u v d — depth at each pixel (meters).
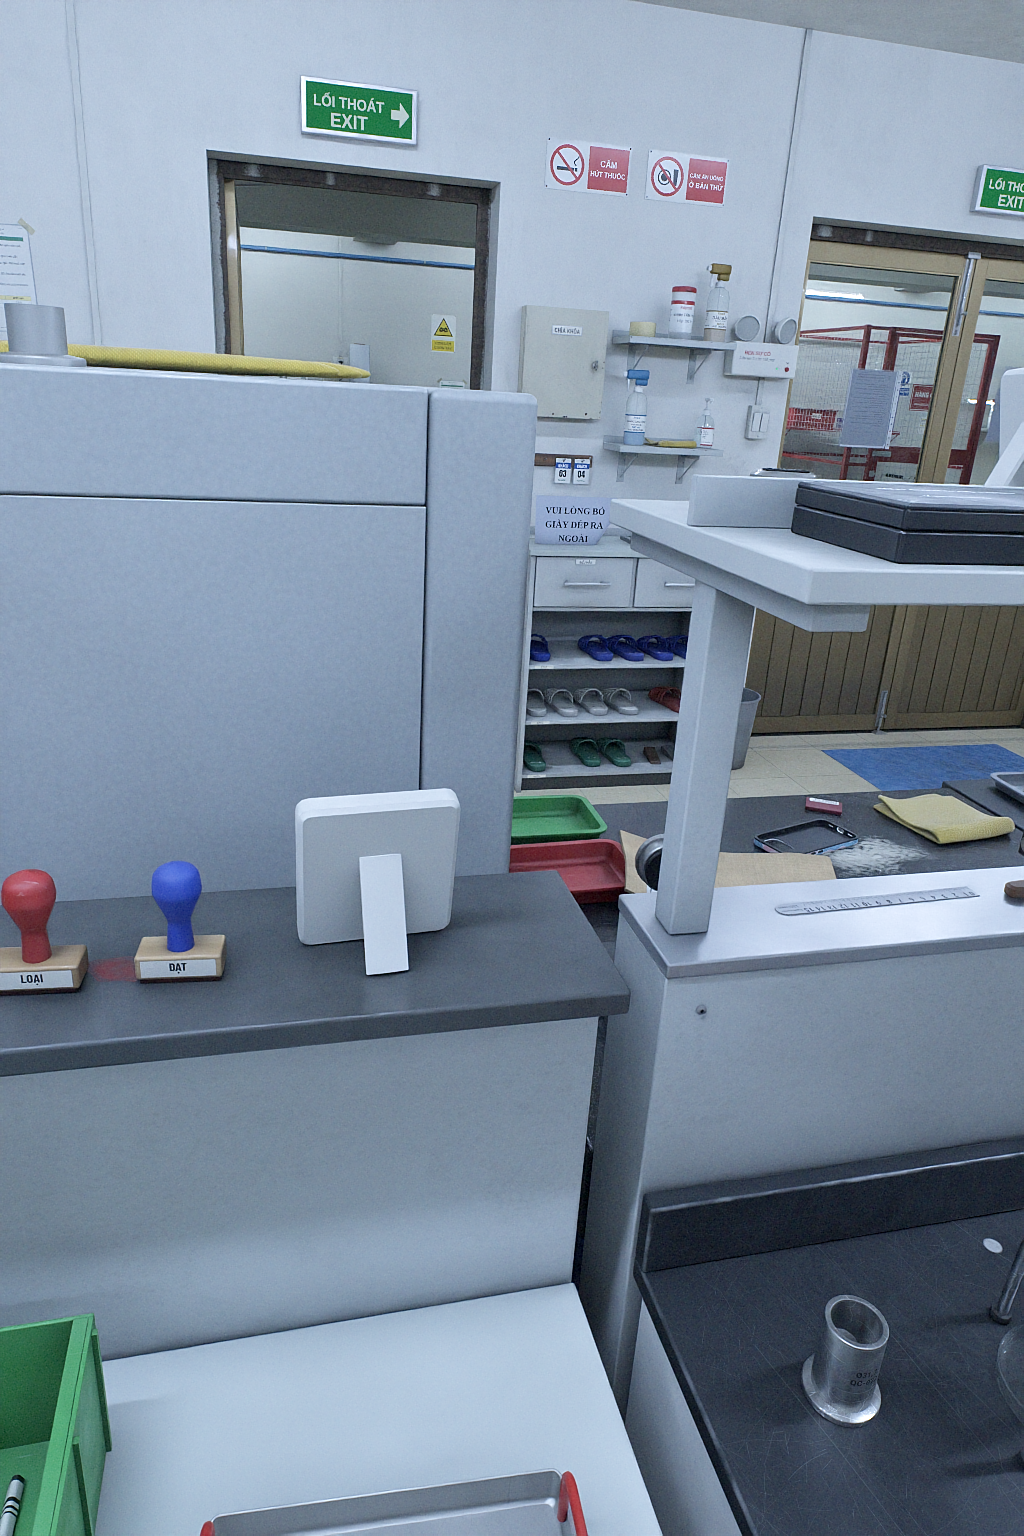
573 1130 0.681
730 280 3.527
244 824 0.748
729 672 0.619
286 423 0.655
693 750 0.634
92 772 0.707
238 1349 0.663
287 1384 0.642
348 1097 0.627
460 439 0.685
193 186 3.045
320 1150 0.636
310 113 3.017
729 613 0.604
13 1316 0.626
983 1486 0.586
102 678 0.685
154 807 0.727
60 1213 0.607
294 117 3.043
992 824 1.485
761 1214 0.721
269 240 7.324
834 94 3.388
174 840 0.740
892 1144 0.763
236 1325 0.672
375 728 0.746
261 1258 0.656
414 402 0.669
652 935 0.681
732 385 3.664
